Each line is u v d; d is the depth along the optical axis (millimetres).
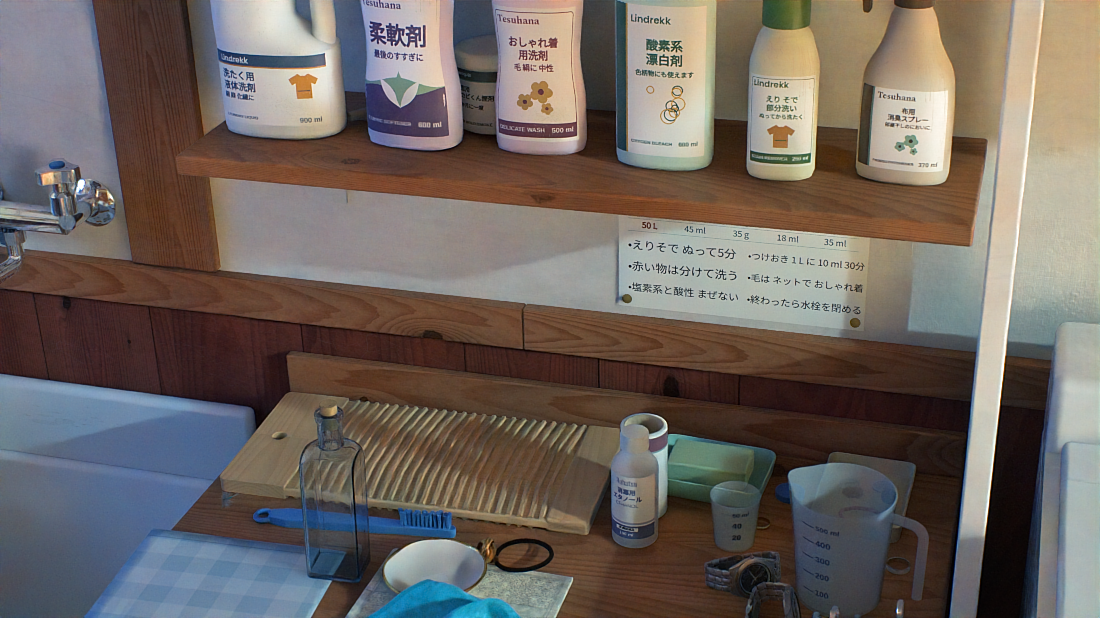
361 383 1871
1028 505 1710
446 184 1501
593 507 1647
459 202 1757
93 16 1787
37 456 2045
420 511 1631
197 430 1962
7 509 2080
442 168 1525
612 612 1516
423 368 1847
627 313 1757
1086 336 1511
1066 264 1592
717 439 1766
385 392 1867
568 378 1805
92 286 1928
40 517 2069
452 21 1532
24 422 2037
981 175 1477
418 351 1847
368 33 1535
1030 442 1677
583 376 1799
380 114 1562
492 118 1588
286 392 1927
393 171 1521
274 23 1558
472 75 1573
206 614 1523
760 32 1428
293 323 1881
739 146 1555
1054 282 1603
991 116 1550
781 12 1401
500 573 1567
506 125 1540
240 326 1904
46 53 1826
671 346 1738
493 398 1827
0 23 1826
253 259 1867
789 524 1637
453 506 1655
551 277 1764
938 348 1667
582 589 1549
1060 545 1303
